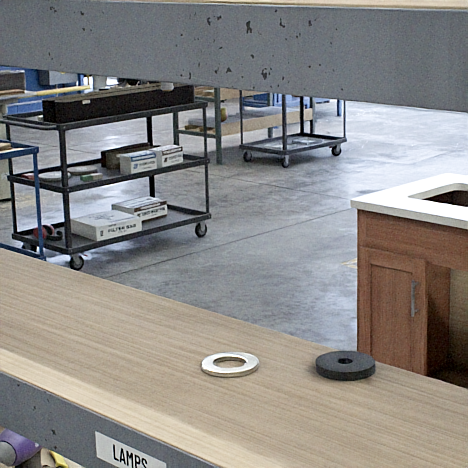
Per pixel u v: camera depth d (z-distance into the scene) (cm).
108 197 869.6
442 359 451.1
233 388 92.2
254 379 94.0
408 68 60.7
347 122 1200.9
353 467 77.8
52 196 878.2
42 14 83.5
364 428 84.0
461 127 1150.2
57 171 718.0
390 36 61.1
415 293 384.5
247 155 994.7
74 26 81.0
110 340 104.2
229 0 69.6
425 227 378.8
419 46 59.9
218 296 617.4
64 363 98.7
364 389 91.3
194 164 722.6
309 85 66.0
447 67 58.9
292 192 870.4
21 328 108.1
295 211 808.5
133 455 85.7
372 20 61.8
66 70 82.7
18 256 133.6
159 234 753.7
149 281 648.4
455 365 452.4
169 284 641.7
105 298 116.7
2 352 101.8
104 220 704.5
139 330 106.7
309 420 85.6
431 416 85.8
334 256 690.1
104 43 78.9
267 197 855.4
